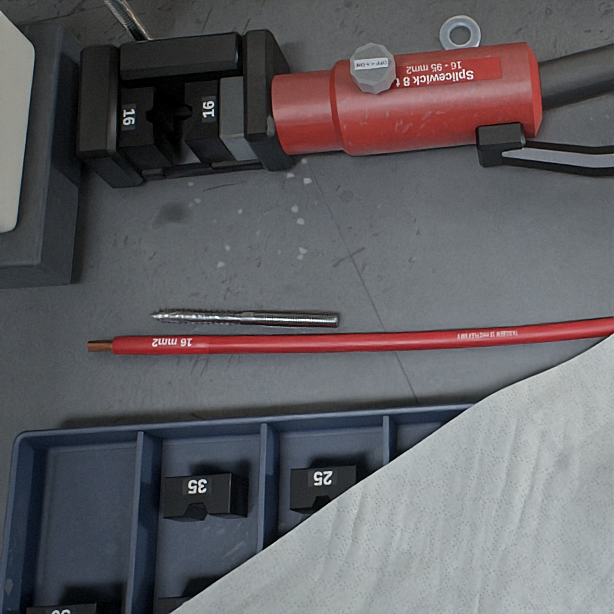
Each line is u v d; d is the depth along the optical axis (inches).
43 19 20.29
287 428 17.55
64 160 18.28
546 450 16.87
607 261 18.99
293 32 20.30
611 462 16.85
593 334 18.27
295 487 16.54
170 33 20.24
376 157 19.53
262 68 18.20
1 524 17.40
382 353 18.40
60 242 17.97
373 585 16.09
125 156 18.24
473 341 18.15
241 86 18.31
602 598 16.17
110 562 17.09
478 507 16.46
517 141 18.21
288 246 18.97
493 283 18.82
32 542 16.93
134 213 19.11
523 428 16.90
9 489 16.41
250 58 18.26
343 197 19.27
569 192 19.38
